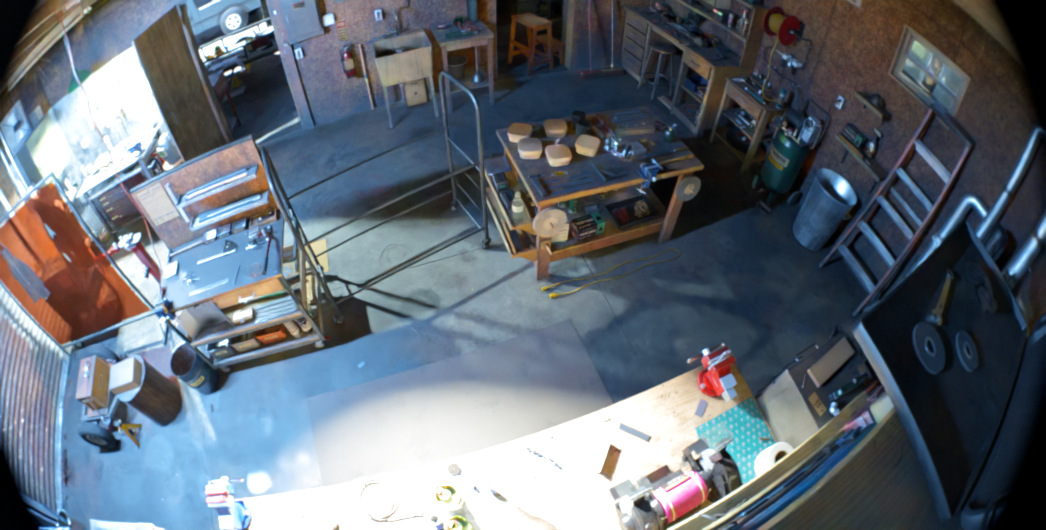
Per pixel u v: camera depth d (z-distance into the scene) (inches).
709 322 110.72
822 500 11.66
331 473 85.26
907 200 89.44
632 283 119.17
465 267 122.80
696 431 59.82
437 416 95.77
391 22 150.20
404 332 109.75
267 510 50.16
